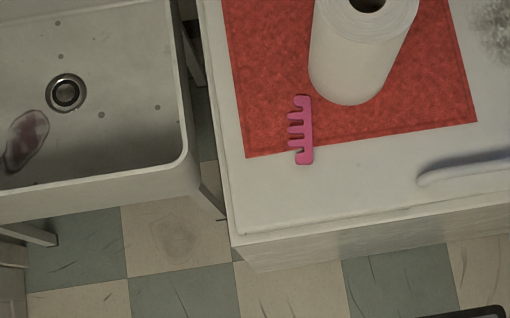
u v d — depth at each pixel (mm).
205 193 1419
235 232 870
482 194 831
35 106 1308
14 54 1336
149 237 1794
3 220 1223
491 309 1714
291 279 1754
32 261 1791
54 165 1279
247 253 1013
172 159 1273
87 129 1293
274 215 829
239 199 835
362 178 836
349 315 1727
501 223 1263
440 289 1733
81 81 1315
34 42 1340
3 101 1314
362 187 833
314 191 834
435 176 793
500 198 867
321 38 700
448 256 1752
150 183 1058
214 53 881
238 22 886
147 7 1348
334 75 761
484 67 863
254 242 869
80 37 1338
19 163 1283
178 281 1764
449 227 1145
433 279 1740
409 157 839
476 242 1757
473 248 1754
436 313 1719
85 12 1351
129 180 996
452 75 858
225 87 870
